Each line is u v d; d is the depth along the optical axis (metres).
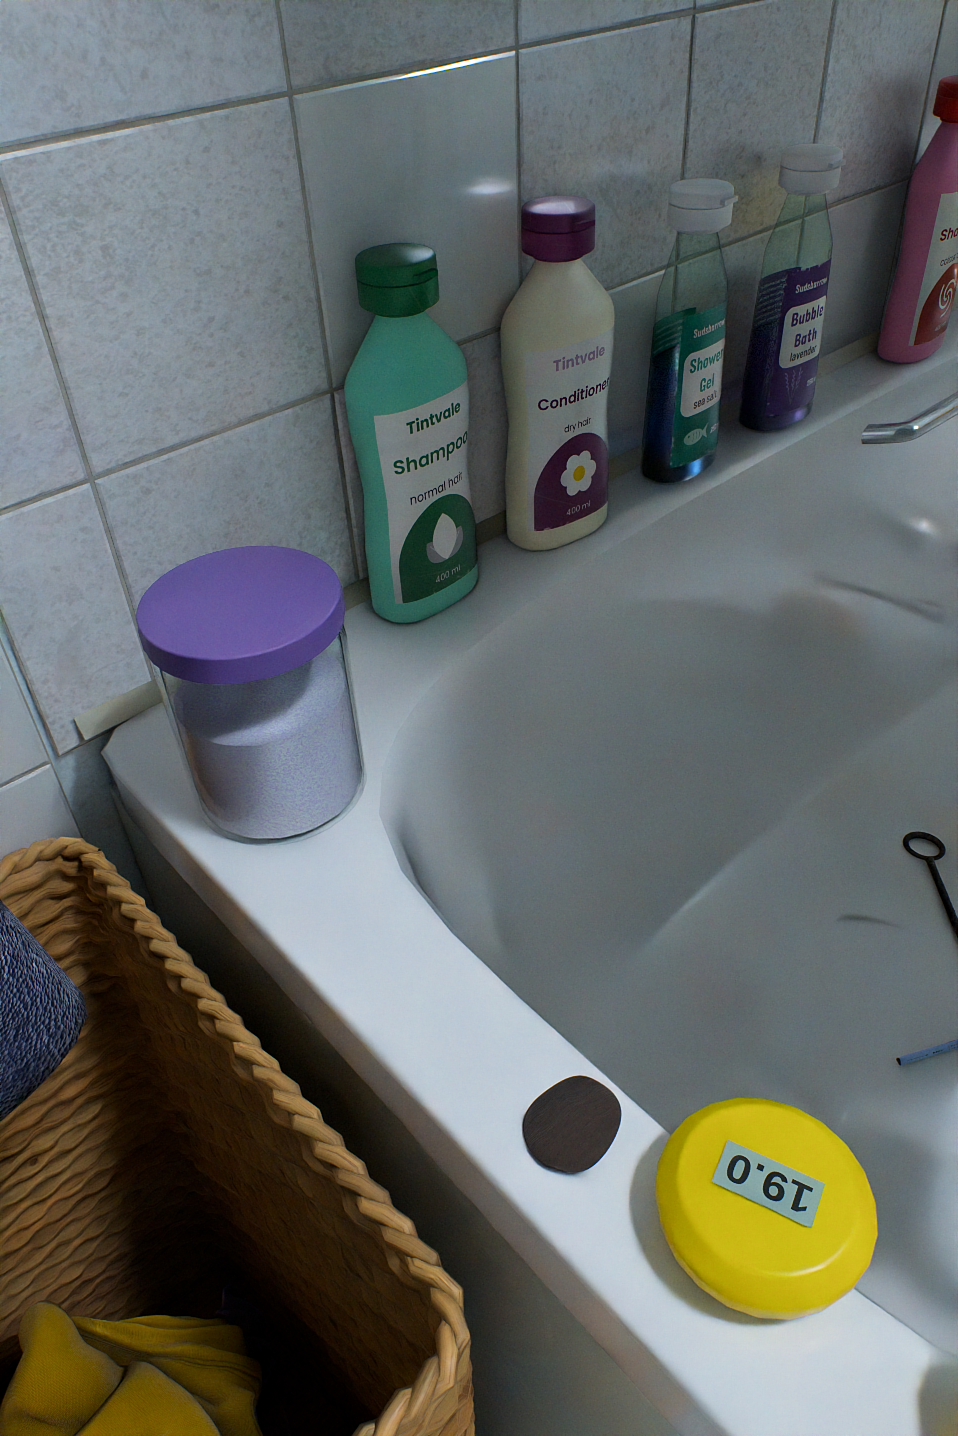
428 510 0.629
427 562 0.647
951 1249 0.752
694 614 0.854
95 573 0.564
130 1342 0.651
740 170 0.752
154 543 0.579
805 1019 0.902
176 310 0.526
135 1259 0.810
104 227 0.485
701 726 0.935
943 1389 0.336
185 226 0.509
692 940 0.964
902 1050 0.876
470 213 0.616
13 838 0.609
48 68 0.441
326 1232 0.491
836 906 0.994
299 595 0.483
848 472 0.925
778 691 1.006
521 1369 0.513
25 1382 0.607
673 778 0.933
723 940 0.966
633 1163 0.397
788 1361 0.344
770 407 0.836
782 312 0.791
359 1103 0.516
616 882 0.917
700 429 0.776
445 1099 0.420
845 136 0.812
